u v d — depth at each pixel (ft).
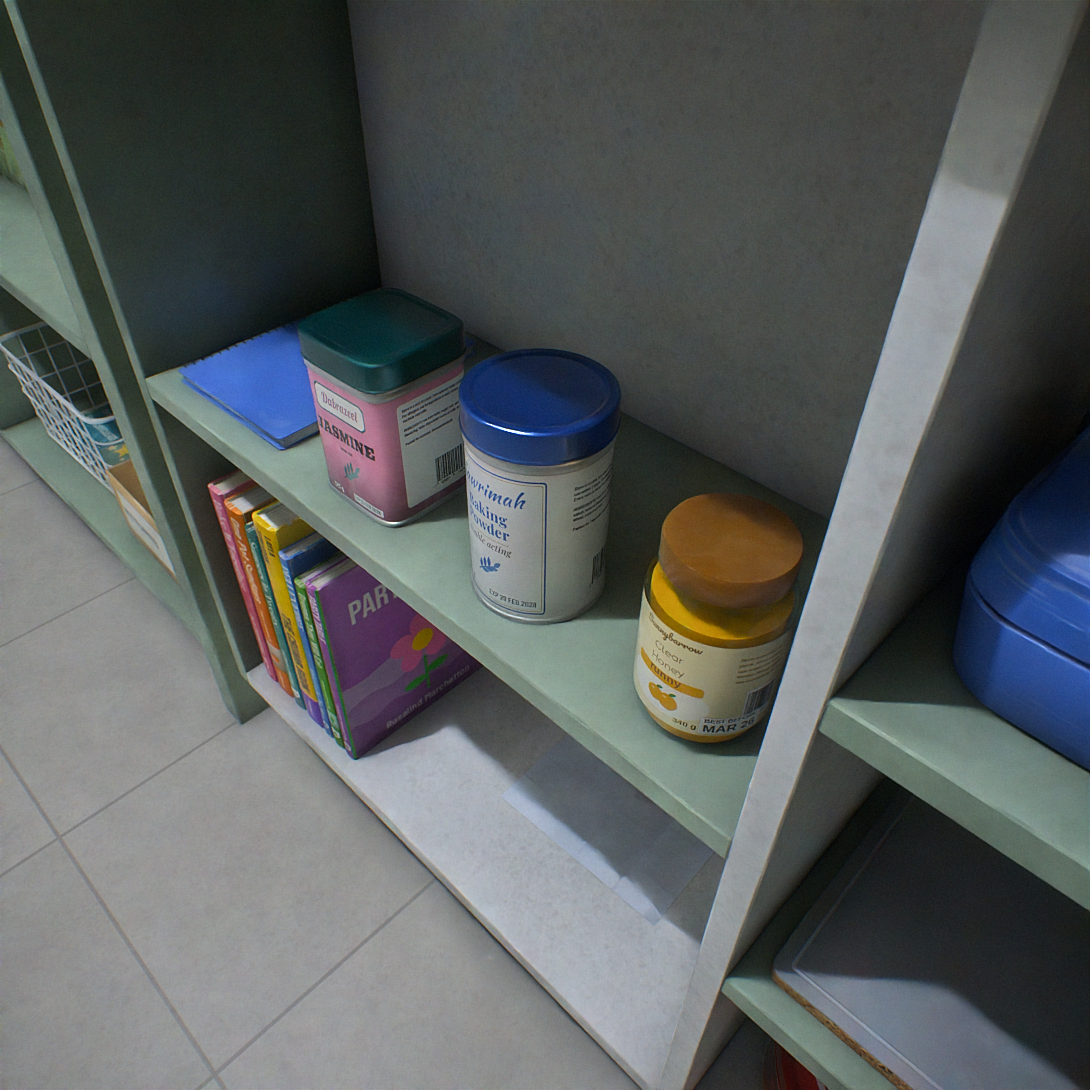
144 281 2.082
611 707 1.449
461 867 2.465
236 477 2.477
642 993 2.218
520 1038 2.640
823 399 1.689
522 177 1.975
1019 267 0.697
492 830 2.552
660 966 2.269
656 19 1.554
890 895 1.574
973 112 0.595
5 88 1.914
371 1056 2.599
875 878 1.597
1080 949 1.506
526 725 2.833
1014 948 1.505
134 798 3.234
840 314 1.576
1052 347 0.941
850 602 0.887
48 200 2.080
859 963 1.483
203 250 2.151
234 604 2.793
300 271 2.379
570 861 2.483
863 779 1.570
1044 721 0.911
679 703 1.316
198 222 2.108
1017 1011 1.429
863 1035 1.400
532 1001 2.720
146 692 3.601
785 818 1.160
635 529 1.788
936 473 0.832
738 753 1.385
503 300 2.233
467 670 2.952
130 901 2.942
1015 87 0.571
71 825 3.149
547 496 1.387
